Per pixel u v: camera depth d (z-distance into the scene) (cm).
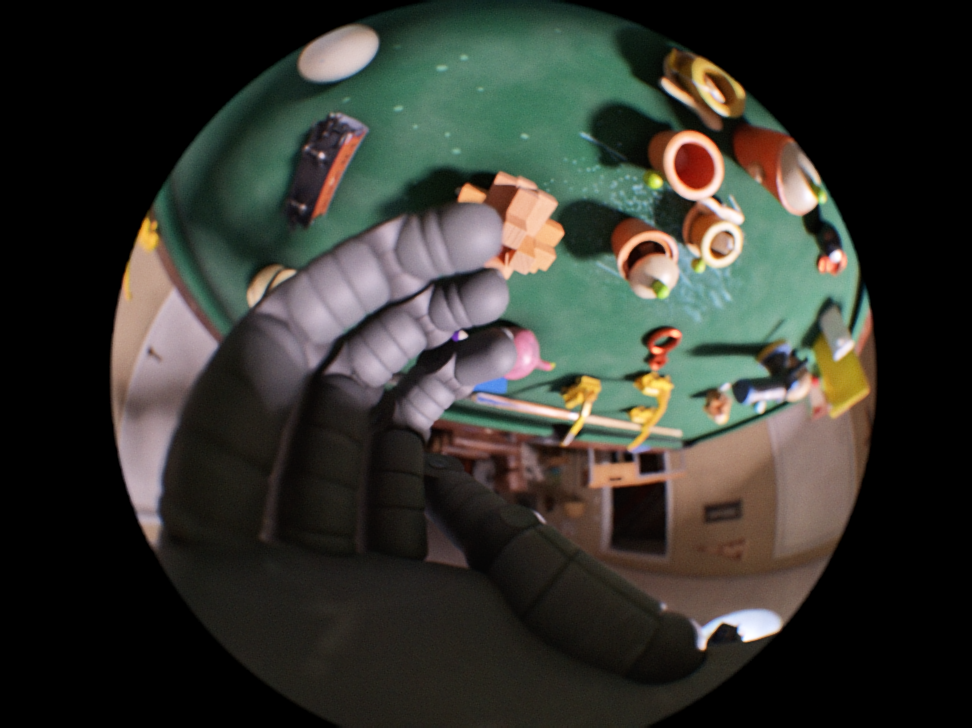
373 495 5.2
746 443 115.6
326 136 6.3
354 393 5.2
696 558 115.7
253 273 19.5
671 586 109.1
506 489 242.0
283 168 8.7
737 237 9.5
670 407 55.3
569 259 20.6
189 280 11.1
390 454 6.1
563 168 12.4
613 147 9.7
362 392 5.5
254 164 6.3
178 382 46.9
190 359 58.8
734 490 112.2
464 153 11.9
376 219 17.0
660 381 37.5
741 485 106.9
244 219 11.5
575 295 24.9
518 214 11.9
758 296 16.2
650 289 15.7
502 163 12.6
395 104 7.1
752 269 13.5
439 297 6.0
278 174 9.0
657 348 30.6
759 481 89.5
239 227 12.0
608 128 8.3
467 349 7.4
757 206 7.0
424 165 12.6
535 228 13.9
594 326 29.5
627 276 16.8
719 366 33.3
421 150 11.4
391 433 6.6
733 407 54.0
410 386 7.3
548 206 12.2
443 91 6.7
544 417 67.3
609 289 23.3
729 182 7.2
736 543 83.8
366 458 6.0
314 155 7.6
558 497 368.0
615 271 20.9
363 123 8.0
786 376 18.9
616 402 53.6
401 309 5.9
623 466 174.7
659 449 101.1
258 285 16.3
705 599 62.4
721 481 129.7
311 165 8.3
